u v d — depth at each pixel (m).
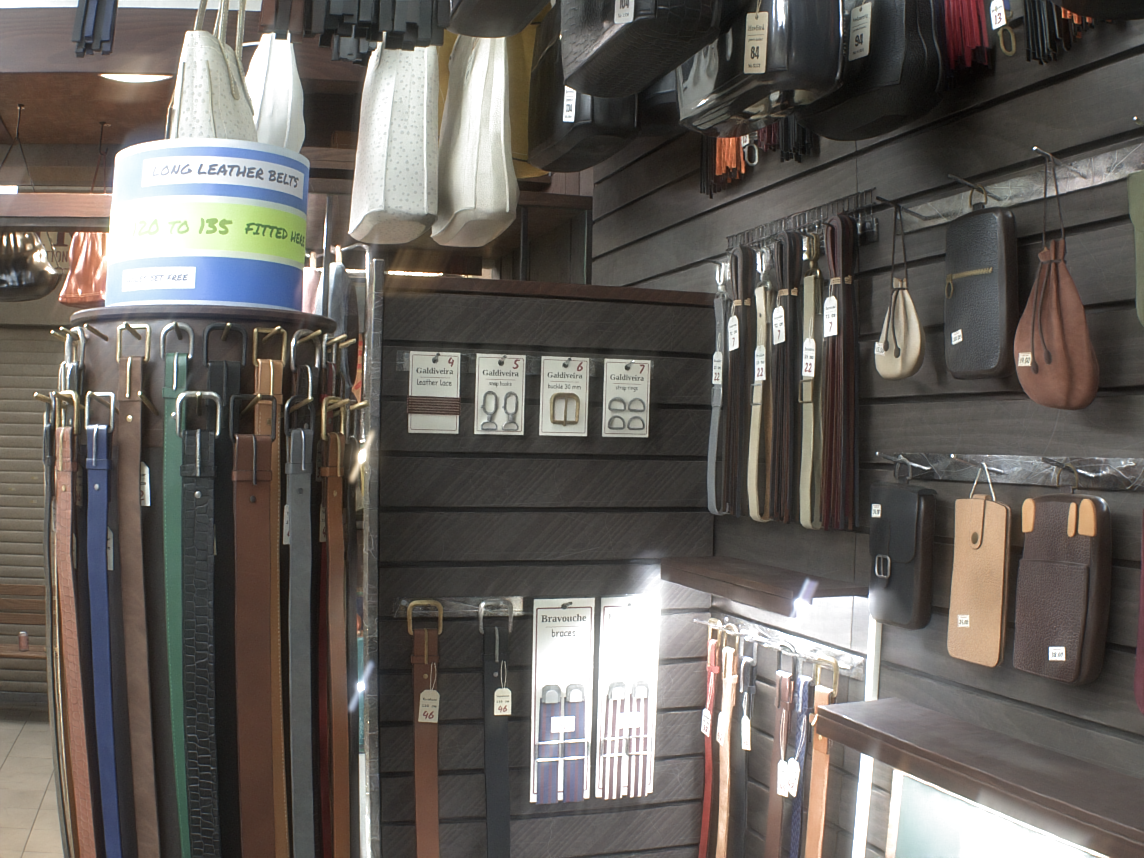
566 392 1.682
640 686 1.700
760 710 1.619
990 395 1.162
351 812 1.327
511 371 1.658
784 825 1.529
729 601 1.731
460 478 1.664
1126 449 0.949
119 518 1.191
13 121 3.057
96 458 1.176
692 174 1.914
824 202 1.481
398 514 1.638
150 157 1.245
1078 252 1.012
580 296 1.716
